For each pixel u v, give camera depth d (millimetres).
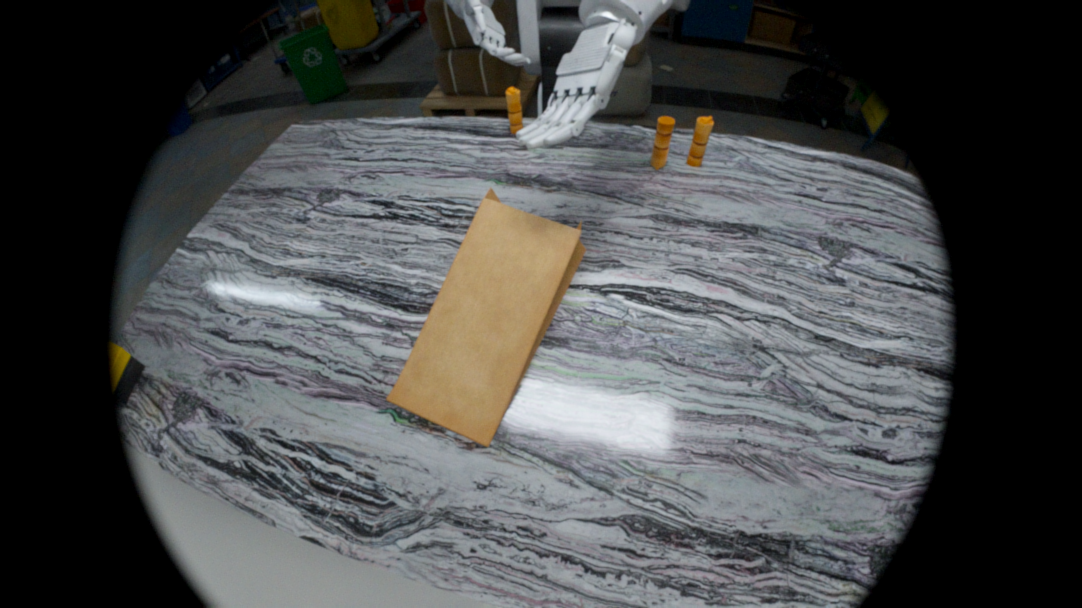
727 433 355
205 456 379
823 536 295
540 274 426
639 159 599
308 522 338
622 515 324
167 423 405
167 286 540
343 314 472
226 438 390
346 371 426
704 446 350
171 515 188
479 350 406
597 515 326
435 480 353
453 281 434
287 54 2338
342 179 640
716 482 332
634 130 649
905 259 453
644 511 325
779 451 340
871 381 367
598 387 392
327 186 633
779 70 2509
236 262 550
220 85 3569
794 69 2530
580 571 303
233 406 412
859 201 519
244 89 3253
